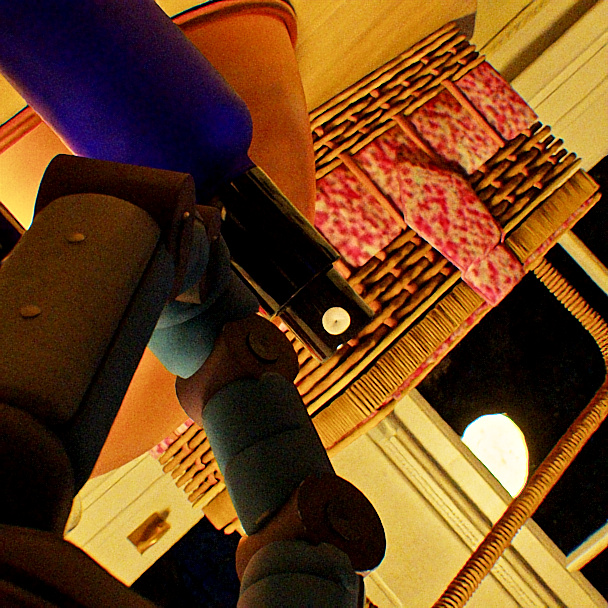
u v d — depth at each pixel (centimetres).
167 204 13.5
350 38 51.6
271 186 21.3
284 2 37.9
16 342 10.8
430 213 58.7
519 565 139.4
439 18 65.0
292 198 36.7
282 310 21.2
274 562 16.1
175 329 18.5
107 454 36.3
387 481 139.7
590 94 134.9
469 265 58.3
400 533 139.4
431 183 59.9
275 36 37.0
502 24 124.9
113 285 12.0
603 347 75.2
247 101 34.3
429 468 140.4
